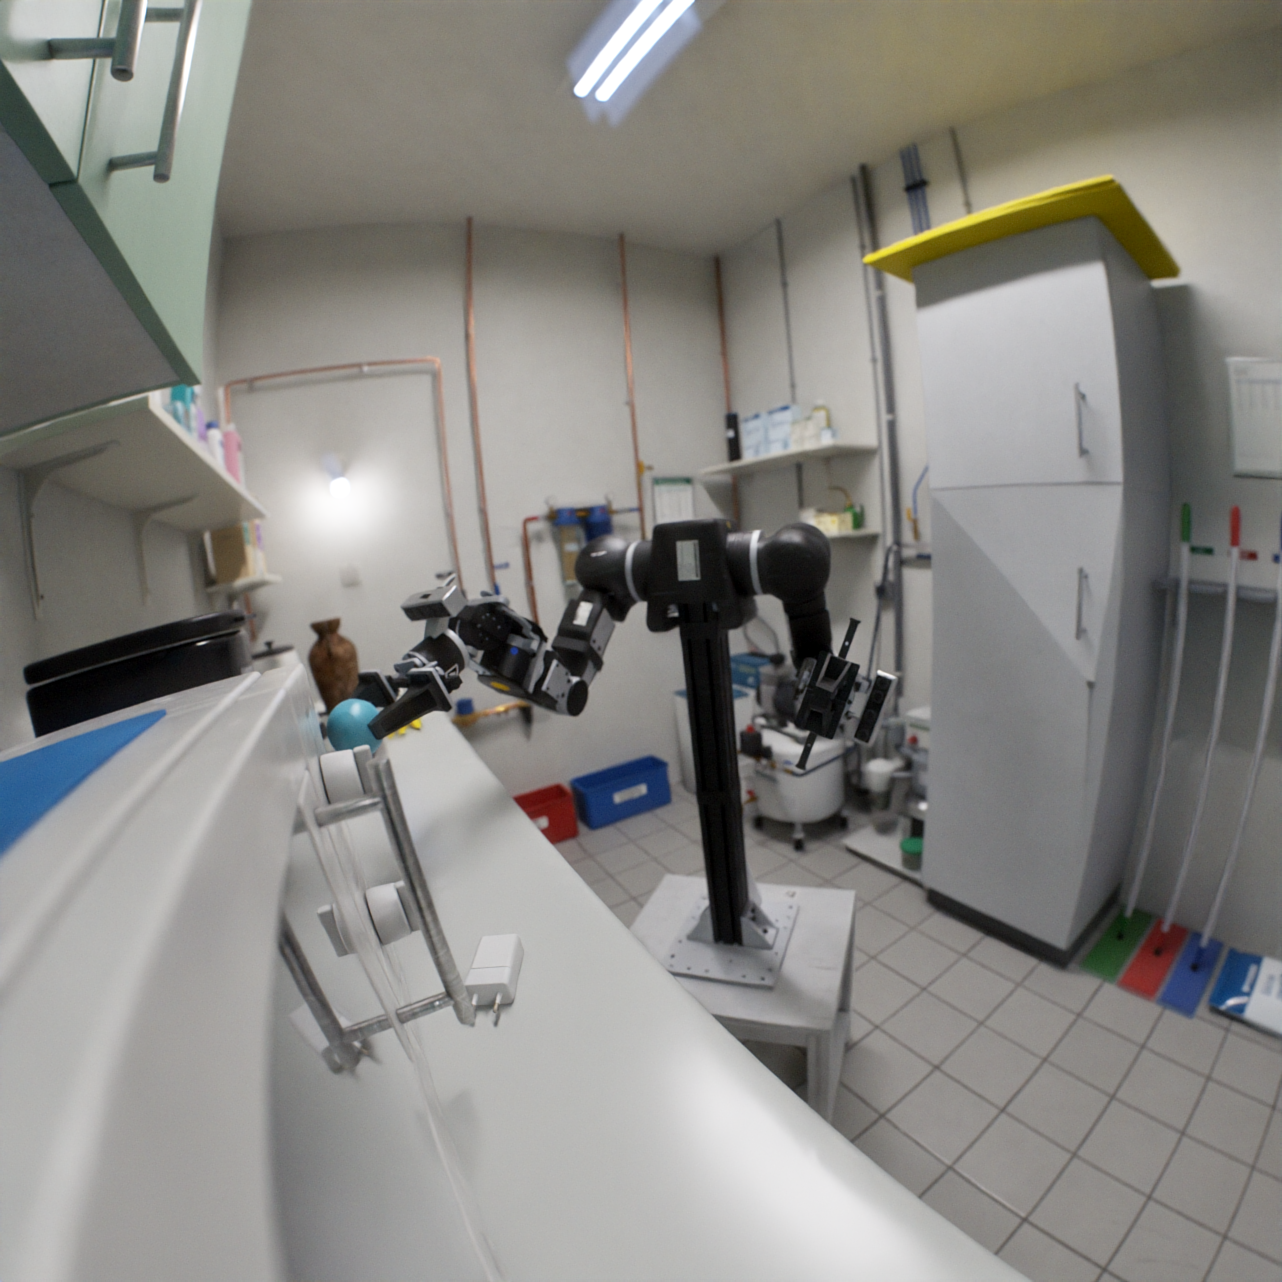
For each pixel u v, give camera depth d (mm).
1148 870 1606
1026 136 1146
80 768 121
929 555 2050
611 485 2469
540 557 2356
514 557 2288
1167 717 1286
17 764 138
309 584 1813
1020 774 1436
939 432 1362
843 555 2405
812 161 1599
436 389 1914
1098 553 1122
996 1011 1371
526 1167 260
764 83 1136
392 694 583
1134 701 1311
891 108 1236
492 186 1523
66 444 353
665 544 817
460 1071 326
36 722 292
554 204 1750
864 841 2238
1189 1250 621
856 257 1858
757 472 2700
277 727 195
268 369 1495
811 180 1739
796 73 1084
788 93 1187
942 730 1621
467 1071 326
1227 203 810
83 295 177
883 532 2175
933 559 1497
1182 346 1112
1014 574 1313
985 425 1251
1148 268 1010
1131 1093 1023
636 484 2540
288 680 259
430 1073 302
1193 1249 619
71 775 114
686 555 814
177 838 83
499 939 433
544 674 763
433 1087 287
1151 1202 753
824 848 2296
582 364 2239
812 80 1117
